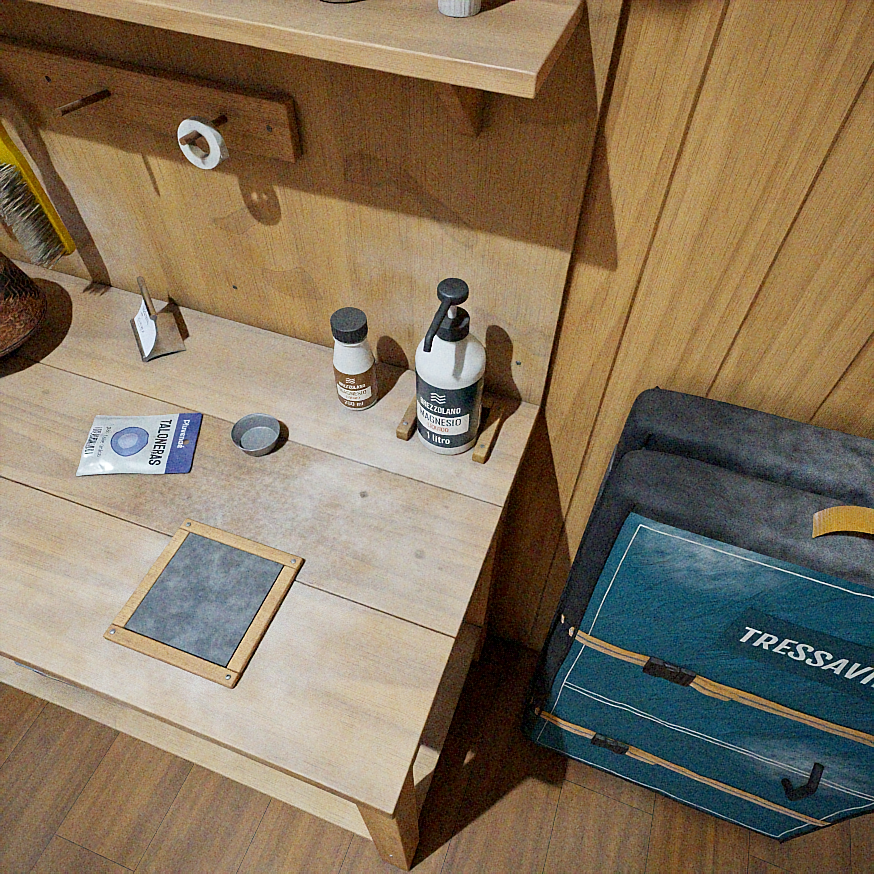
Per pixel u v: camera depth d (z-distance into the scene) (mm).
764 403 808
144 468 849
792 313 706
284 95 708
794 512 685
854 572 659
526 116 634
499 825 1385
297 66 678
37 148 899
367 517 813
